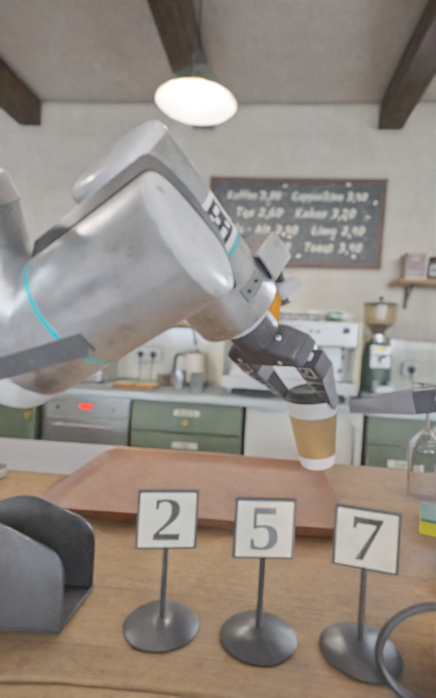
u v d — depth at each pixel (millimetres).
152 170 284
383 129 2644
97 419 2274
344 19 2024
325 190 2679
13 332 304
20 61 2484
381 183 2643
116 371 2687
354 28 2073
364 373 2505
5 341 307
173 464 895
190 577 487
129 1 2003
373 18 2020
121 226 271
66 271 286
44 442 1038
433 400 442
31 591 388
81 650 370
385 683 353
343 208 2672
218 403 2155
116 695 329
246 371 551
